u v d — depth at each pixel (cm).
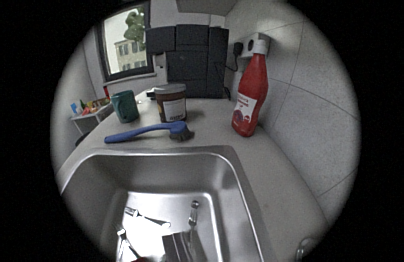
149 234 16.7
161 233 17.6
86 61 72.0
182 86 22.8
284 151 19.9
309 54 9.6
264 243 7.2
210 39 30.6
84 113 71.0
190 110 35.5
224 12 35.9
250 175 15.7
